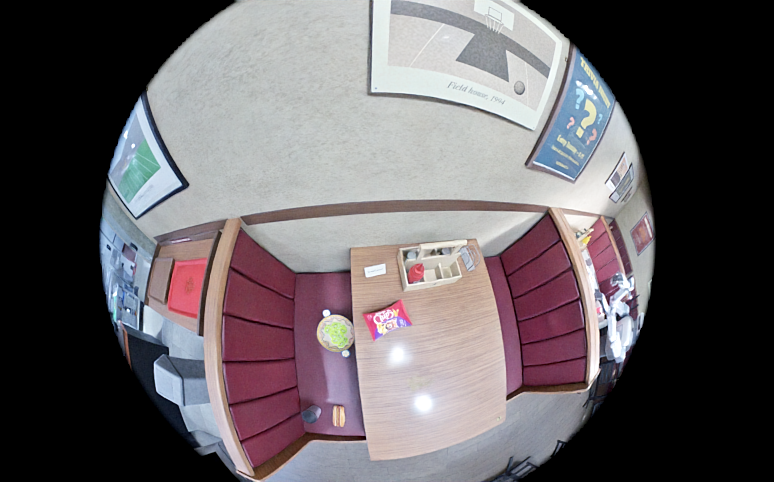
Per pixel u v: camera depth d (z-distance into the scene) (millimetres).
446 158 465
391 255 852
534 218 786
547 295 679
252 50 128
